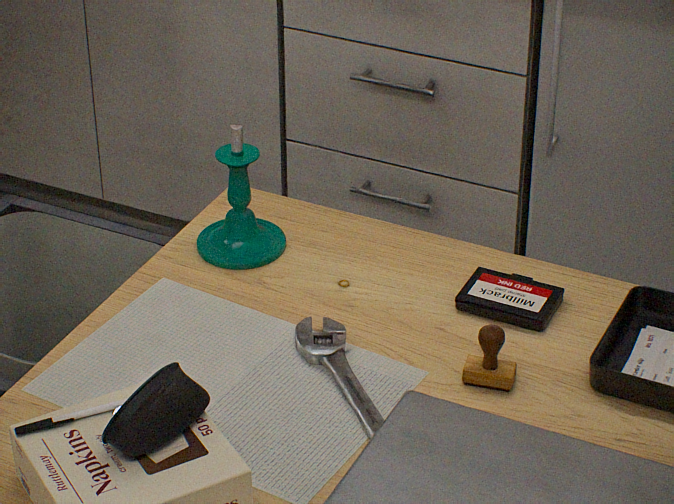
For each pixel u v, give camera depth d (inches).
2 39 131.63
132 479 53.82
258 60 120.73
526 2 107.97
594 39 107.04
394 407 57.15
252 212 69.83
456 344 64.31
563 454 54.81
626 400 61.15
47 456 54.87
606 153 111.04
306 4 116.18
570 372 62.68
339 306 66.65
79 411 56.50
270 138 124.00
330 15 115.71
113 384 62.17
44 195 142.64
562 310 66.31
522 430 55.93
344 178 122.66
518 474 53.94
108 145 132.20
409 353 63.81
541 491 53.20
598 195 113.05
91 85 129.75
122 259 78.94
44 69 131.18
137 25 124.37
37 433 55.93
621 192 112.07
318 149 122.40
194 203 131.08
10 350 83.26
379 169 120.70
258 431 59.67
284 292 67.56
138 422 54.15
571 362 63.24
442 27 111.94
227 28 120.54
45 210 81.02
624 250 114.38
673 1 103.11
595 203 113.50
